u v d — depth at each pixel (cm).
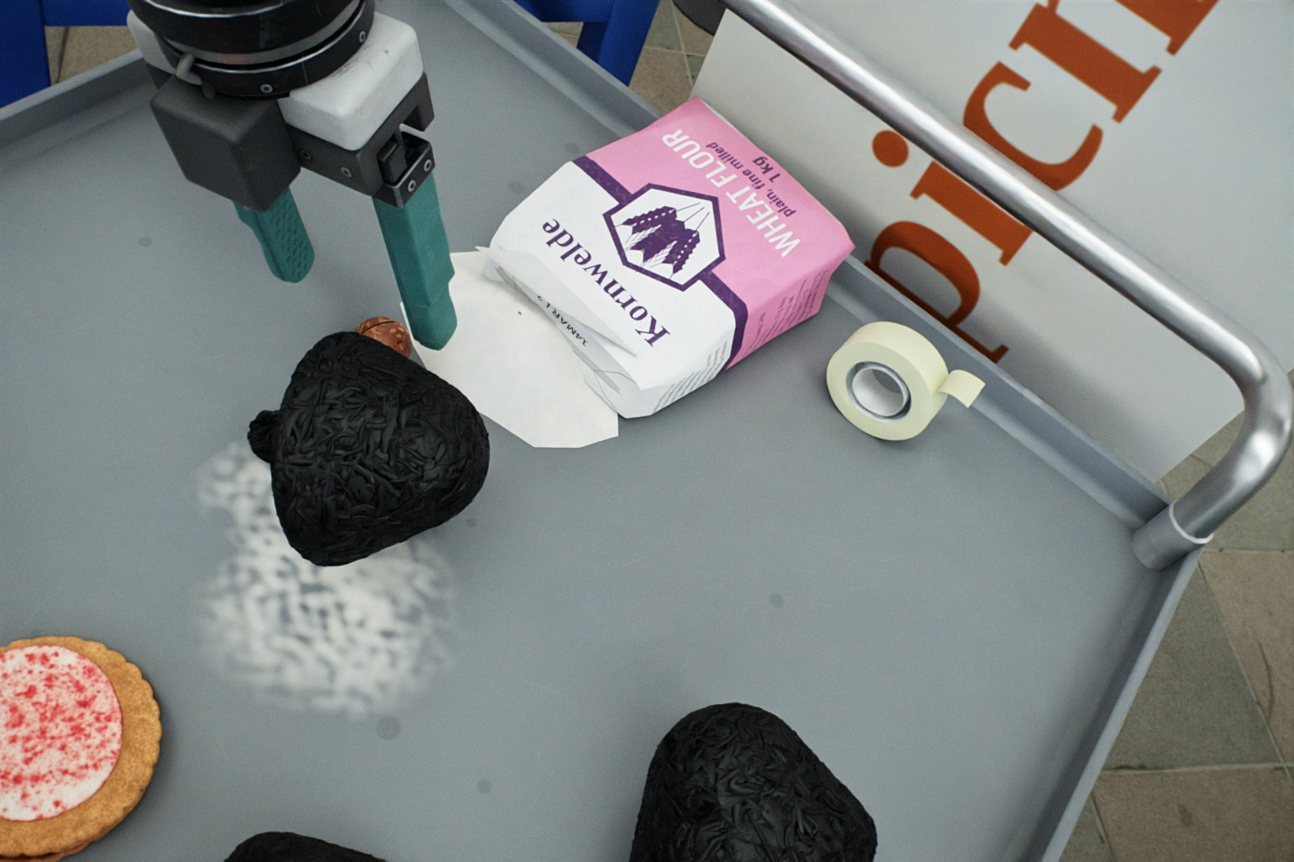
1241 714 167.3
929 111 60.4
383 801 42.1
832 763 48.1
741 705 40.7
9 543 43.4
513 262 52.3
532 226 54.8
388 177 37.6
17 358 47.7
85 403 47.4
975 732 50.9
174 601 44.0
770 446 56.5
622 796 44.8
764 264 56.0
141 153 55.4
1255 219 62.9
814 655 50.7
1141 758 158.2
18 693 39.3
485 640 46.7
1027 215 59.6
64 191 52.9
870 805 47.5
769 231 56.9
